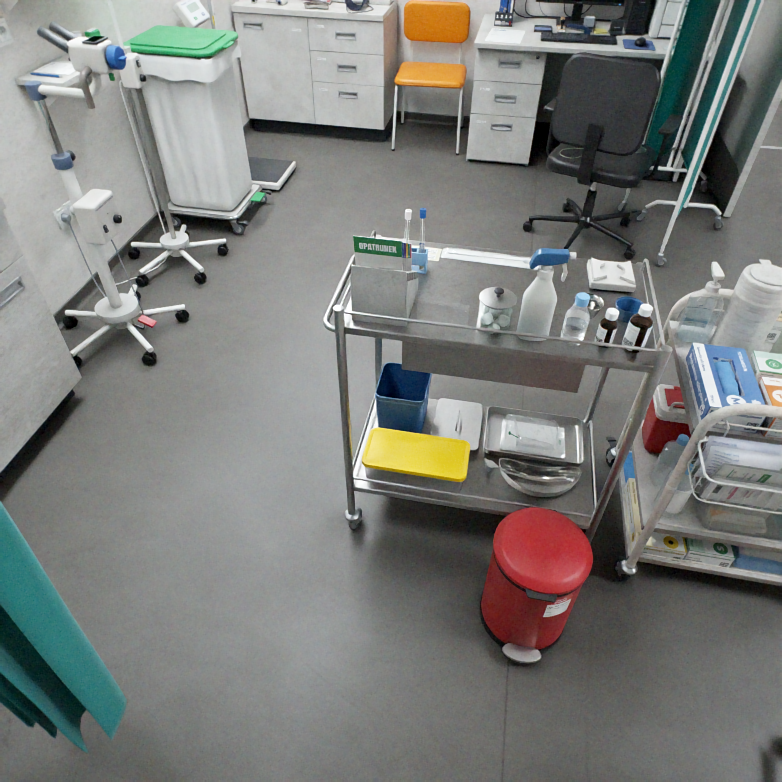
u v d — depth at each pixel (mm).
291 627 1774
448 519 2051
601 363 1357
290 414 2401
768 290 1447
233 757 1532
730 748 1563
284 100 4295
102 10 2800
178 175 3264
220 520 2039
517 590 1525
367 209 3653
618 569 1872
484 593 1741
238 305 2928
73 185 2257
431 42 4312
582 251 3327
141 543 1972
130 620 1786
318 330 2794
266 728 1581
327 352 2680
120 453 2246
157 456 2238
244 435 2318
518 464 1870
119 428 2337
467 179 3968
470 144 4079
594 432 2350
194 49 2813
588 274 1580
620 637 1765
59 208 2685
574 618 1805
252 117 4422
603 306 1497
